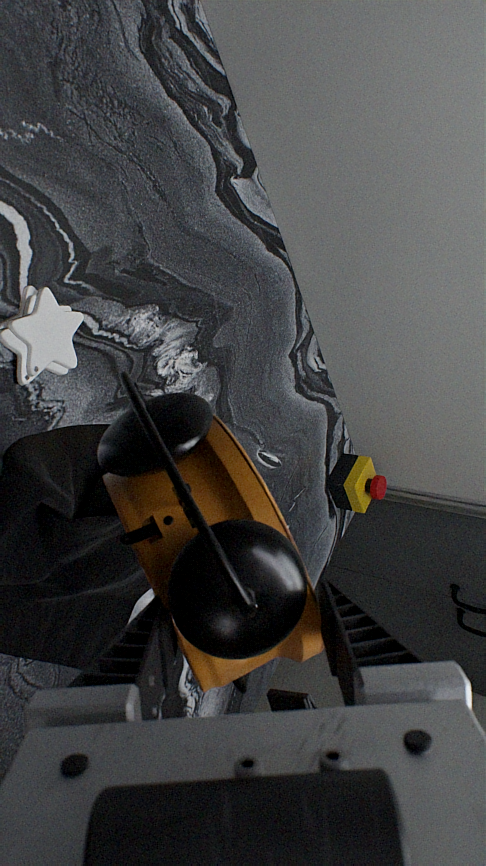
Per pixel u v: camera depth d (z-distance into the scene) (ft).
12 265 1.879
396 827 0.363
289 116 2.522
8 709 2.050
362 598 5.417
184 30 2.320
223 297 2.676
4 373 1.899
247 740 0.499
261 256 2.856
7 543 1.939
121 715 0.556
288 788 0.389
